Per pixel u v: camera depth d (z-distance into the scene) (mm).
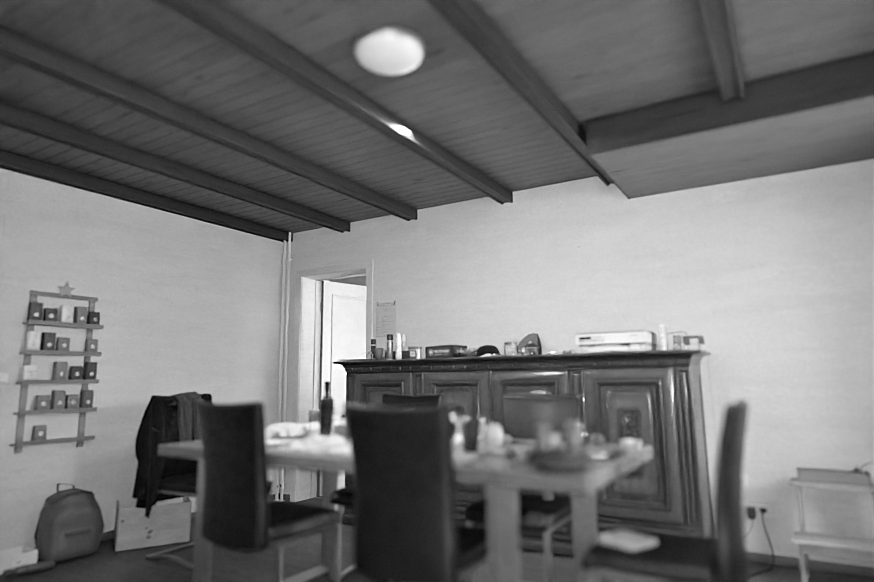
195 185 4021
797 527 3289
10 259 3664
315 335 5600
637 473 3346
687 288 3757
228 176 4099
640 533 2215
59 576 3252
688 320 3729
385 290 5010
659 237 3890
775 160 3338
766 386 3458
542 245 4316
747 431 3478
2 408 3552
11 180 3710
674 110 3016
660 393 3329
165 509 3889
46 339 3736
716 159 3313
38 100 2969
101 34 2414
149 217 4502
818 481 3059
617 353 3425
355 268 5196
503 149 3665
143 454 3596
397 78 2790
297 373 5388
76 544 3547
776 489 3365
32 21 2322
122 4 2224
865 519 3139
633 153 3211
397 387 4289
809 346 3374
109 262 4201
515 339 4327
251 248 5341
